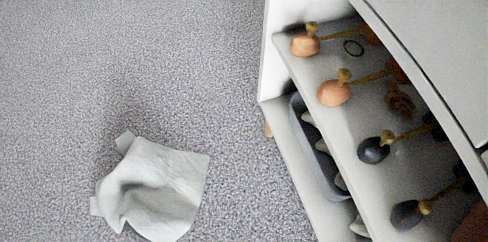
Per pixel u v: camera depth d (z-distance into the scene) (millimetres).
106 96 916
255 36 1049
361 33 497
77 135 843
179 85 937
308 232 712
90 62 990
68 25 1096
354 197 378
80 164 796
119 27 1079
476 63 147
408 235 339
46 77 958
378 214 355
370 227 352
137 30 1068
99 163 799
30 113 881
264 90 671
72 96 916
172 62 986
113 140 837
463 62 157
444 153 398
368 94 450
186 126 863
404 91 455
